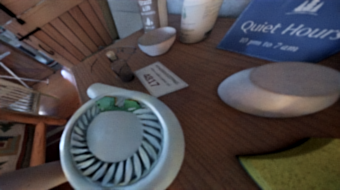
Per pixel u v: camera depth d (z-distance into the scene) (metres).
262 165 0.095
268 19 0.150
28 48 2.425
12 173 0.321
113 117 0.086
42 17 0.803
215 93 0.171
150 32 0.282
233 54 0.201
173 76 0.219
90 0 0.819
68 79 2.129
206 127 0.148
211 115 0.155
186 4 0.194
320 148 0.090
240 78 0.135
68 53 1.111
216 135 0.139
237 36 0.187
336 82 0.095
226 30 0.244
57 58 1.107
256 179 0.100
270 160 0.095
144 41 0.296
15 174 0.321
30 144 0.972
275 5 0.140
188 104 0.176
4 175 0.306
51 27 0.878
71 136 0.092
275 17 0.145
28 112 1.179
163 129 0.065
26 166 0.837
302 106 0.103
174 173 0.054
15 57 1.999
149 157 0.064
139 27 0.584
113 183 0.060
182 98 0.186
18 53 1.965
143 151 0.064
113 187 0.059
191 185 0.121
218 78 0.184
